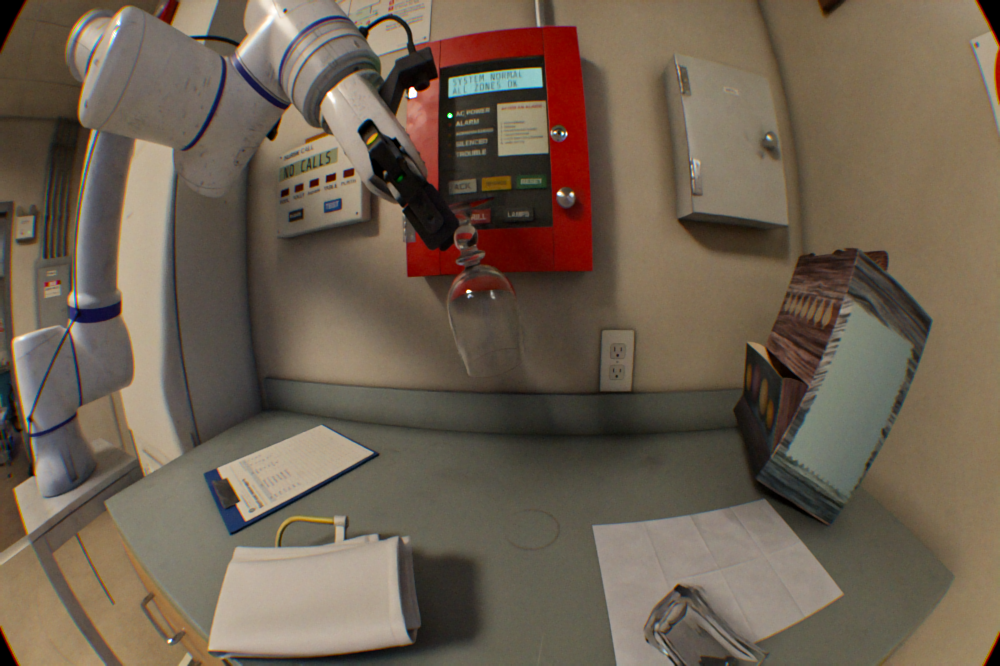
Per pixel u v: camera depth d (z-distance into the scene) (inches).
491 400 25.94
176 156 7.83
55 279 23.26
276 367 29.98
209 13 14.52
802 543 9.71
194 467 16.90
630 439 23.86
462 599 11.15
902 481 7.65
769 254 20.91
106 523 30.36
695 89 17.07
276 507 15.08
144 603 7.42
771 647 5.92
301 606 7.76
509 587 11.78
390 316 26.80
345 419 28.61
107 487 9.76
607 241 23.21
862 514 8.95
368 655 8.08
